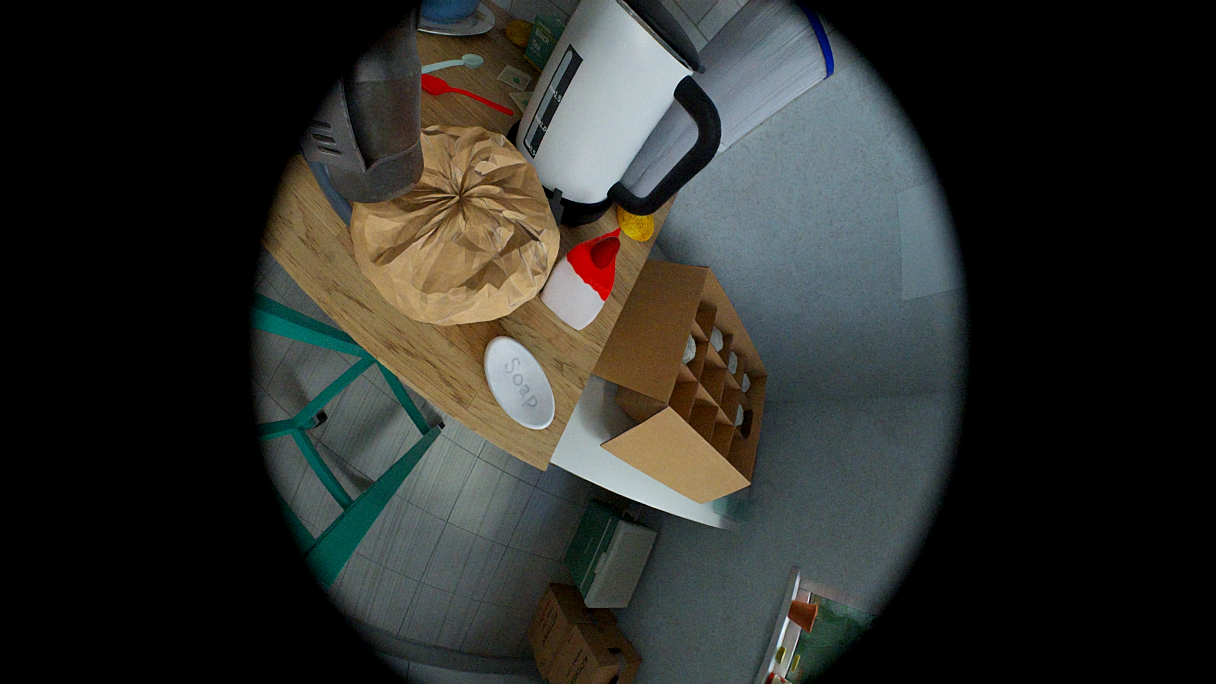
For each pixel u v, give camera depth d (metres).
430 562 0.664
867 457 0.527
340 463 0.536
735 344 0.609
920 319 0.322
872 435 0.545
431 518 0.717
